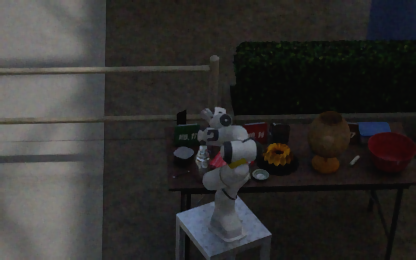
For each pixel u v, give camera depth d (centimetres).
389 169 583.8
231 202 538.6
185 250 607.6
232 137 508.0
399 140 599.0
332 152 574.2
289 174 587.0
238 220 544.5
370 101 691.0
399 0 760.7
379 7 774.6
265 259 557.7
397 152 600.9
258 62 670.5
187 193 577.9
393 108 693.3
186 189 574.4
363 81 677.2
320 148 573.8
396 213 602.9
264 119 680.1
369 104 692.4
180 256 574.6
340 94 683.0
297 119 682.2
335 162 592.3
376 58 671.3
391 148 601.9
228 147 499.4
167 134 614.5
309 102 687.4
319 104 689.1
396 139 599.7
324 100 687.4
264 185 578.0
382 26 779.9
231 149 499.2
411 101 691.9
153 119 680.1
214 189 529.5
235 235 543.0
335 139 569.9
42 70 650.2
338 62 667.6
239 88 687.1
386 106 694.7
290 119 681.7
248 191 580.7
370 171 591.8
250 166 572.7
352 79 678.7
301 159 598.9
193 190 575.3
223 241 542.2
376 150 600.0
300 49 676.7
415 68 673.6
